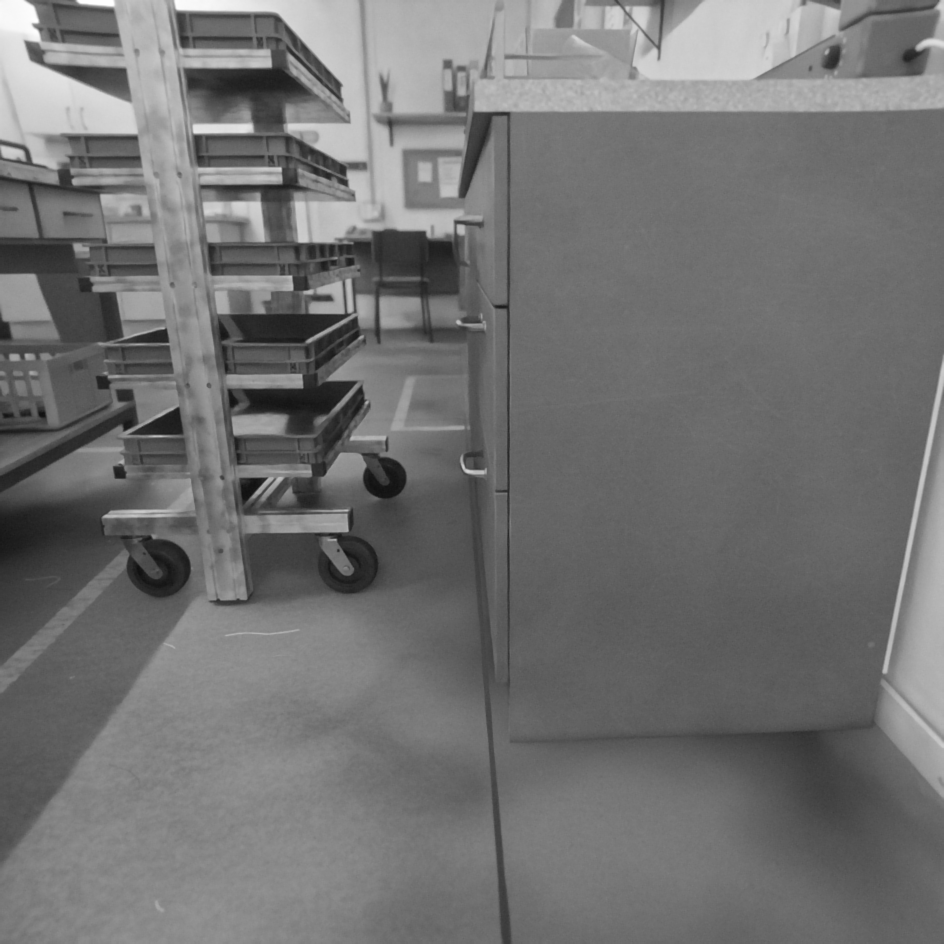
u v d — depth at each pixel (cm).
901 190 84.7
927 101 81.8
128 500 208.5
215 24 119.3
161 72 116.2
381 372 409.3
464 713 113.5
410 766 102.4
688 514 96.6
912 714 101.6
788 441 94.0
